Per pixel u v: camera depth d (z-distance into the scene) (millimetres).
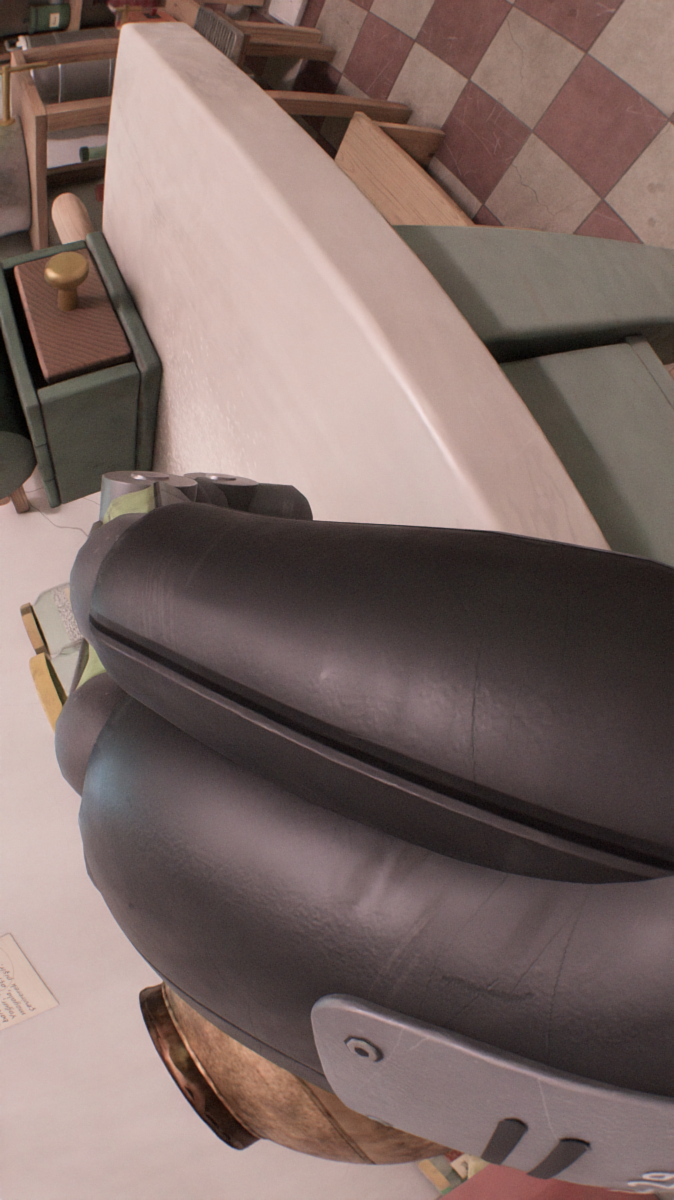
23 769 707
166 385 277
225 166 147
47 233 873
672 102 521
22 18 1226
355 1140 97
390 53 895
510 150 819
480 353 134
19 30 1273
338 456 159
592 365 197
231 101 151
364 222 141
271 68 1229
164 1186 502
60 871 673
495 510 117
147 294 255
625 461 183
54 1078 542
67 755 58
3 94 663
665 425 202
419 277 138
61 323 259
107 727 54
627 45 514
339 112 891
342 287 129
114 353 262
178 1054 123
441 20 746
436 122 916
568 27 568
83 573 51
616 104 600
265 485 100
